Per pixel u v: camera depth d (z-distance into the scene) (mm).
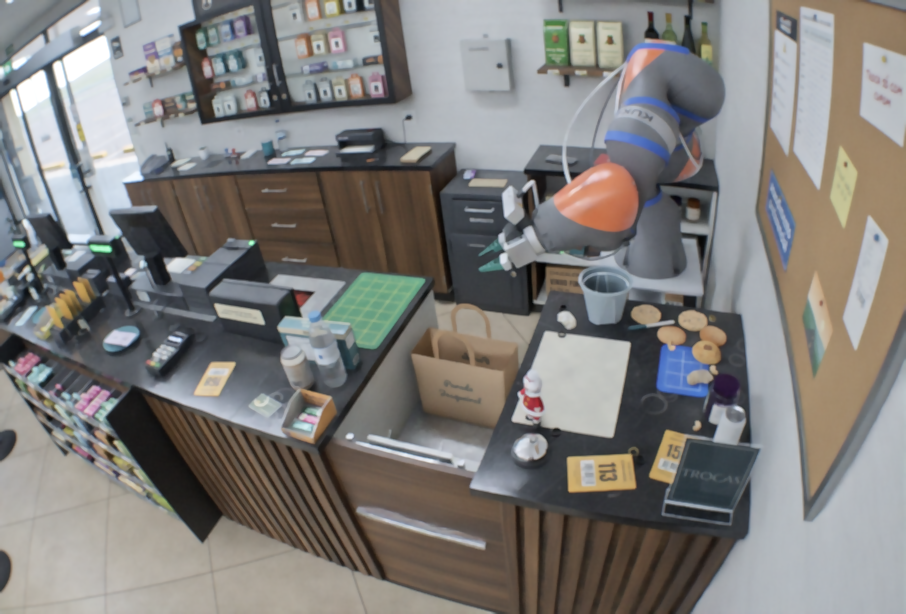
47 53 3358
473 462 1437
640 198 1001
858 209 521
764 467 897
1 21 2460
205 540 2020
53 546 1943
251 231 3409
